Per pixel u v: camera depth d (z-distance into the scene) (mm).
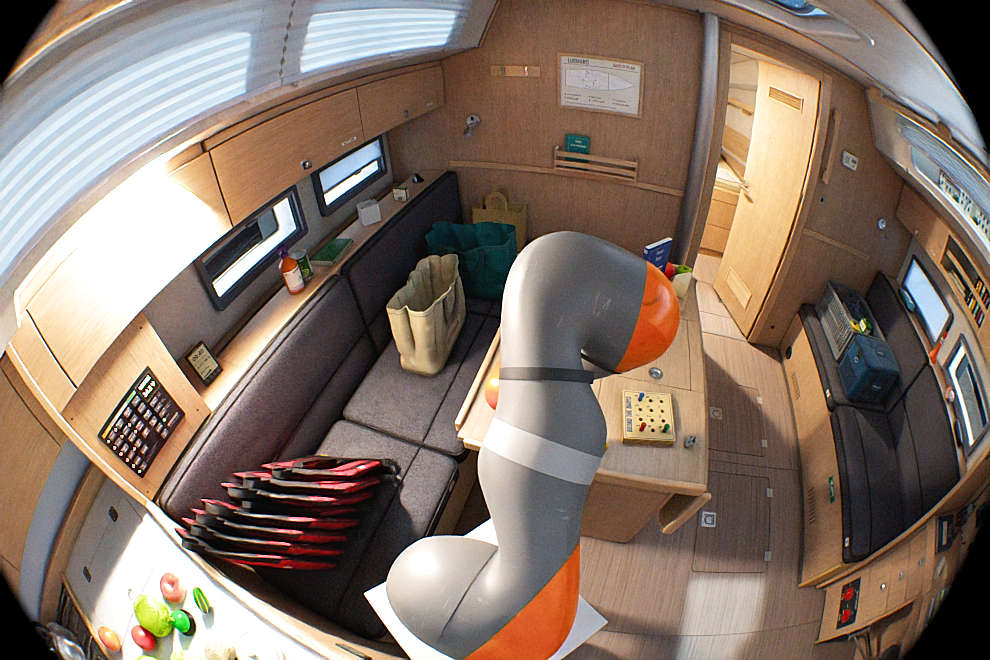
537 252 428
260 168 933
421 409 1464
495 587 341
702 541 1343
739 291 2280
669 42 1271
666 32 1238
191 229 761
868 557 655
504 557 355
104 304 539
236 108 642
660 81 1439
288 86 756
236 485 770
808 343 1702
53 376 392
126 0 120
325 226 1870
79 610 274
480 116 1908
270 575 952
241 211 915
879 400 1155
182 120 498
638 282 406
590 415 393
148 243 638
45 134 174
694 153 1550
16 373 334
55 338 398
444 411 1456
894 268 1300
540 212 2207
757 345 2191
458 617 324
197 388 1033
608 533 1369
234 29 454
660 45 1303
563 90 1658
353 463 1122
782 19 581
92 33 138
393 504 1179
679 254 1935
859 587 627
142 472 671
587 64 1516
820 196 1392
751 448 1649
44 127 163
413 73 1528
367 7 751
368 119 1347
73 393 454
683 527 1416
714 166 1610
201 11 341
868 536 714
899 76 271
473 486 1667
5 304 202
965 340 514
